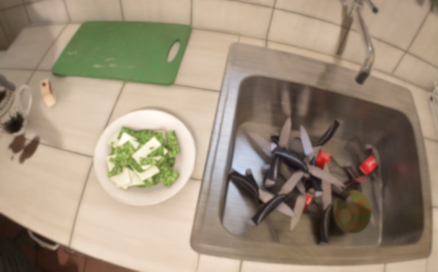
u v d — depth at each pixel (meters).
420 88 0.667
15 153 0.473
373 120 0.666
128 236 0.424
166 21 0.686
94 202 0.447
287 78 0.614
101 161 0.470
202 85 0.588
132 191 0.453
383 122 0.663
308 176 0.618
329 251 0.428
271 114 0.726
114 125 0.505
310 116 0.705
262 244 0.433
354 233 0.622
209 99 0.571
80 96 0.557
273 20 0.632
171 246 0.424
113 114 0.539
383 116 0.643
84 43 0.628
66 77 0.582
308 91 0.631
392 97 0.624
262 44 0.669
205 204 0.461
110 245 0.413
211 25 0.681
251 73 0.613
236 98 0.575
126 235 0.425
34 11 0.649
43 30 0.679
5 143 0.482
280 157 0.644
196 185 0.480
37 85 0.567
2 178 0.440
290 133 0.757
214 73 0.608
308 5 0.568
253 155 0.717
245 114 0.731
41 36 0.663
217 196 0.470
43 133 0.504
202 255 0.420
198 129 0.535
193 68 0.611
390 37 0.571
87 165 0.480
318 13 0.581
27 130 0.504
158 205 0.457
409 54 0.594
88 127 0.520
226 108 0.560
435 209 0.471
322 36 0.641
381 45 0.605
